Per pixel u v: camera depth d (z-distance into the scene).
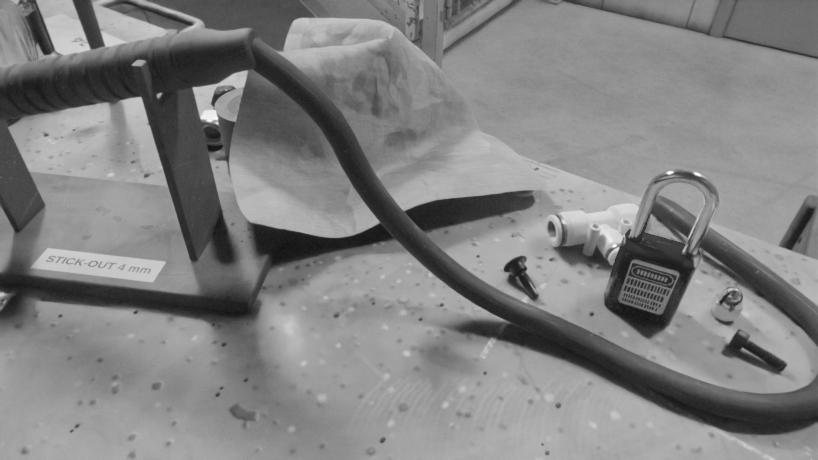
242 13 2.927
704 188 0.277
